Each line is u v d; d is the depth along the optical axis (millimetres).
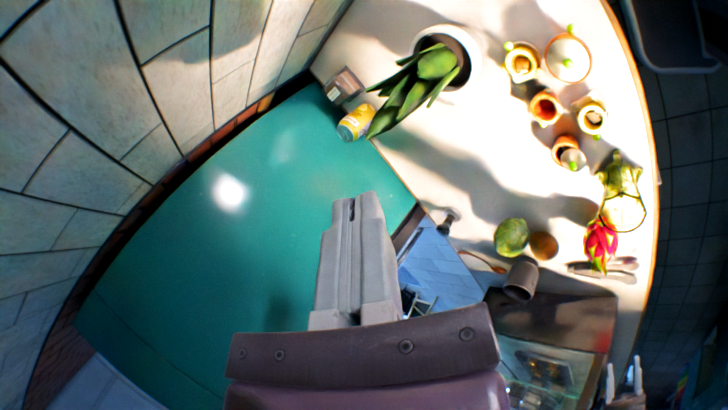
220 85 375
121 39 122
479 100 441
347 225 124
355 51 534
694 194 533
